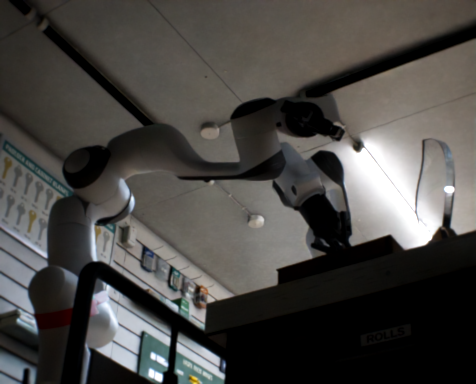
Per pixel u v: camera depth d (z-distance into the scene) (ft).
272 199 12.359
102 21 9.397
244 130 5.533
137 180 12.088
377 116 10.641
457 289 3.453
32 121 11.007
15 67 10.098
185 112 10.742
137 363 11.847
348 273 3.604
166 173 11.910
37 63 10.028
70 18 9.365
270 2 9.065
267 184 12.038
